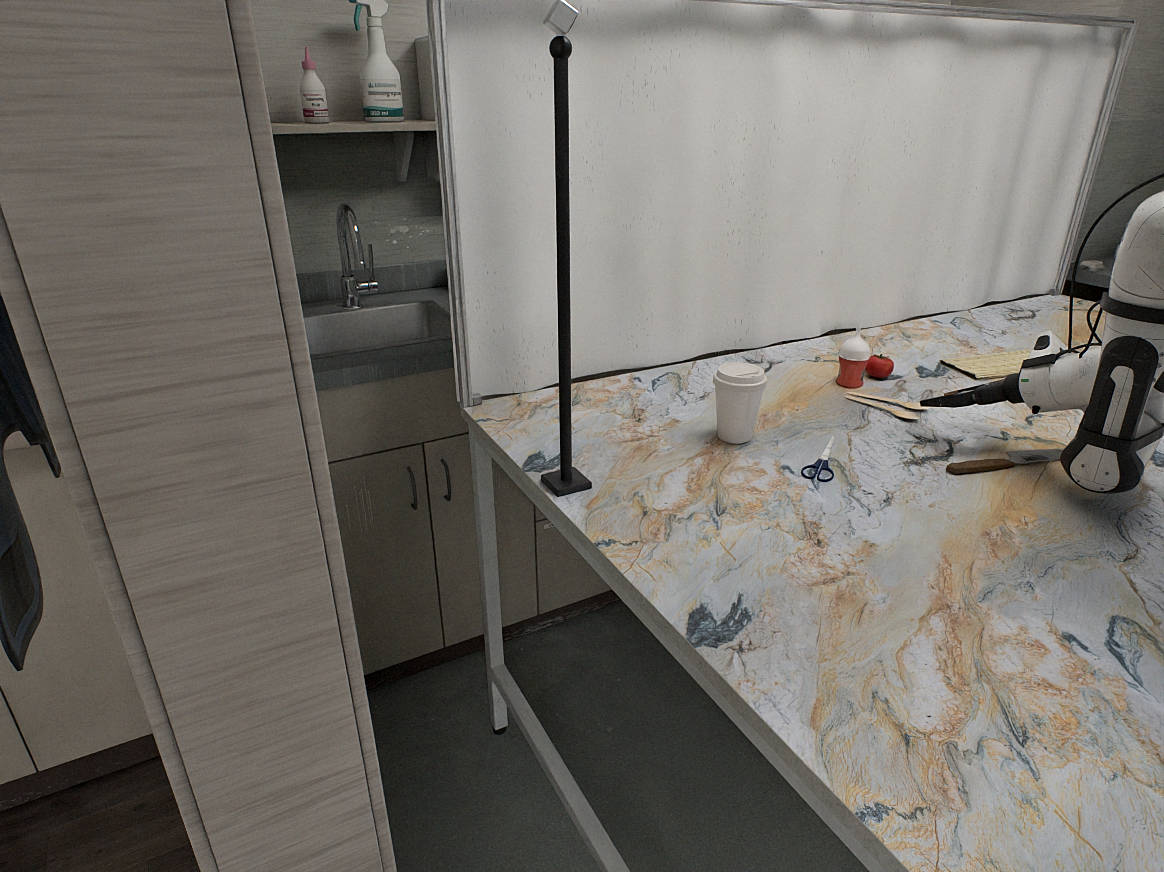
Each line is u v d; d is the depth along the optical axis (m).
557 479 1.135
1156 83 2.451
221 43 0.387
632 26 1.331
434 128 1.800
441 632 1.885
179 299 0.423
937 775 0.658
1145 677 0.767
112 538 0.454
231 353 0.447
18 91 0.356
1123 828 0.610
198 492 0.469
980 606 0.873
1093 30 1.886
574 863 1.481
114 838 1.532
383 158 1.928
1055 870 0.577
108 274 0.401
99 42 0.363
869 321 1.900
